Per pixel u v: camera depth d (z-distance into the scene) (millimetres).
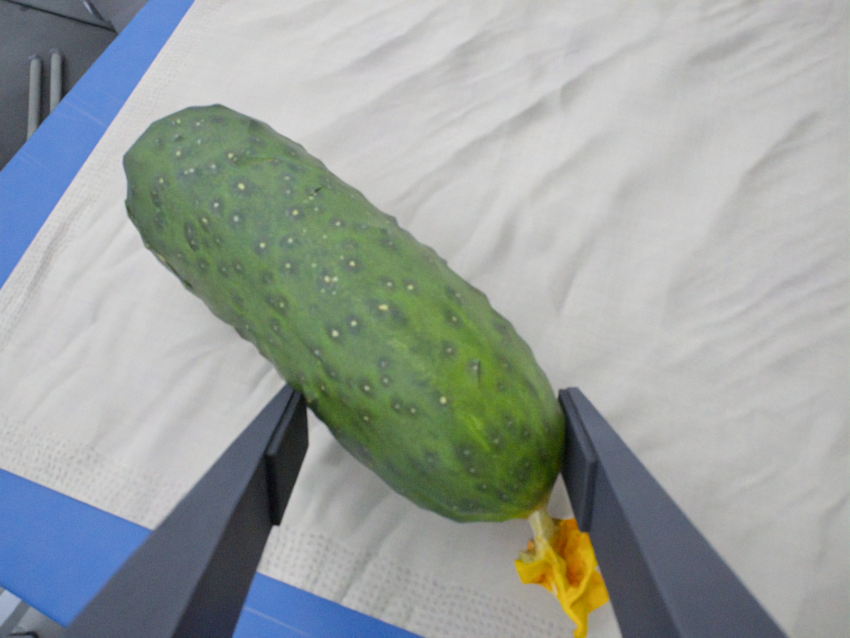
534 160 201
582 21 226
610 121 205
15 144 1591
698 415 162
